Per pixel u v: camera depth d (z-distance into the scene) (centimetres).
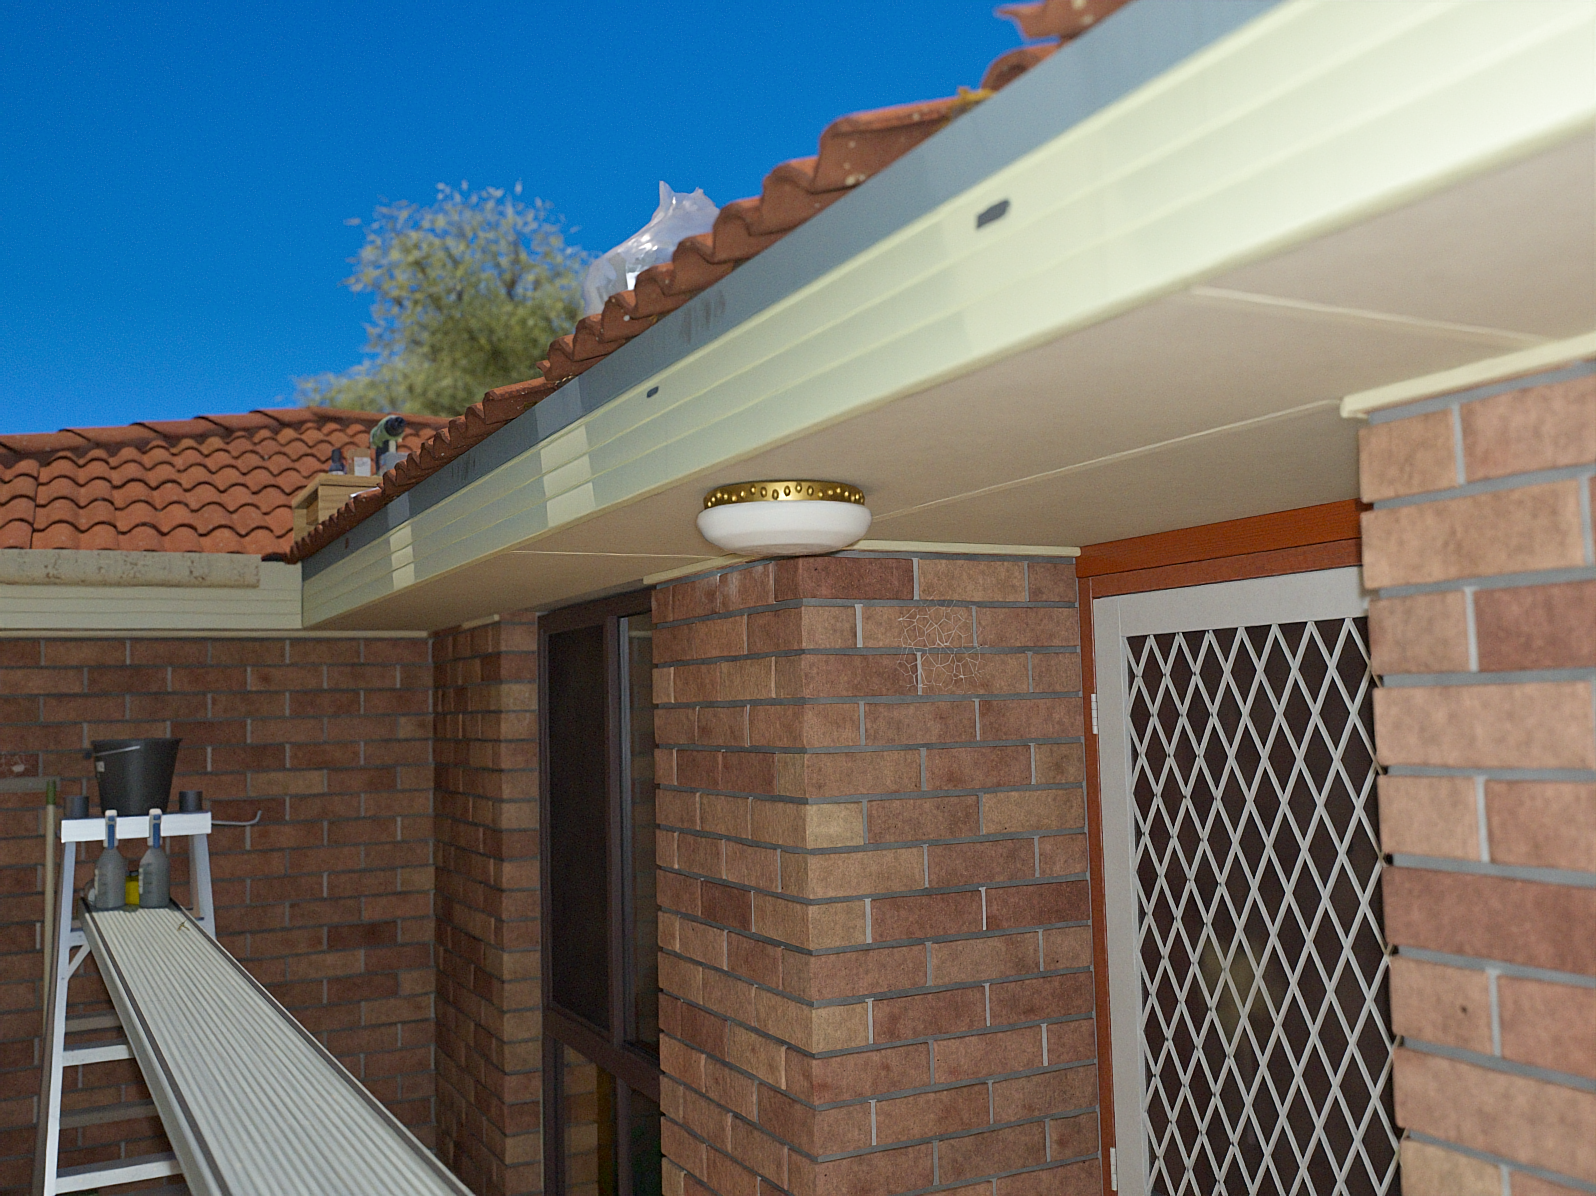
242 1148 159.8
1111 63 99.9
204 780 461.6
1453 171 76.2
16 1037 432.4
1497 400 128.8
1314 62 83.6
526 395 227.5
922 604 262.2
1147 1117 259.1
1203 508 225.1
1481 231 92.6
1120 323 112.9
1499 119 72.8
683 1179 293.2
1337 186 82.0
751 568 268.0
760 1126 263.5
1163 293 97.7
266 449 593.1
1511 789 127.1
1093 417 150.3
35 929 436.9
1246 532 237.4
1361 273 101.1
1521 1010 126.1
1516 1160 126.3
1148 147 96.4
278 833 470.4
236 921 462.6
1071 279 103.6
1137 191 97.3
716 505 190.0
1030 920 266.1
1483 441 130.1
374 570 333.0
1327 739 222.9
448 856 473.2
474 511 253.9
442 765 485.8
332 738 480.5
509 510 233.1
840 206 134.6
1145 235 96.5
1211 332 116.5
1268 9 87.2
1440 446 134.4
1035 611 272.3
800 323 141.6
